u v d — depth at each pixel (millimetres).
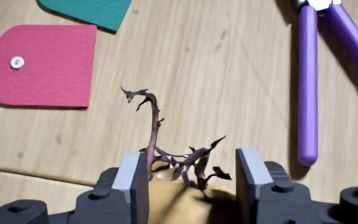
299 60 371
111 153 366
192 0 404
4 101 380
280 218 94
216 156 361
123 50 393
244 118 370
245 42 390
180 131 369
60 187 359
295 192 119
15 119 378
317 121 350
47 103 377
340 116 366
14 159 368
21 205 115
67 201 356
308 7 377
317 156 342
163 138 368
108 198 121
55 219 123
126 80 384
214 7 401
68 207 354
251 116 370
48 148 370
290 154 359
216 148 363
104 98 380
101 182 148
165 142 367
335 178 352
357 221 110
